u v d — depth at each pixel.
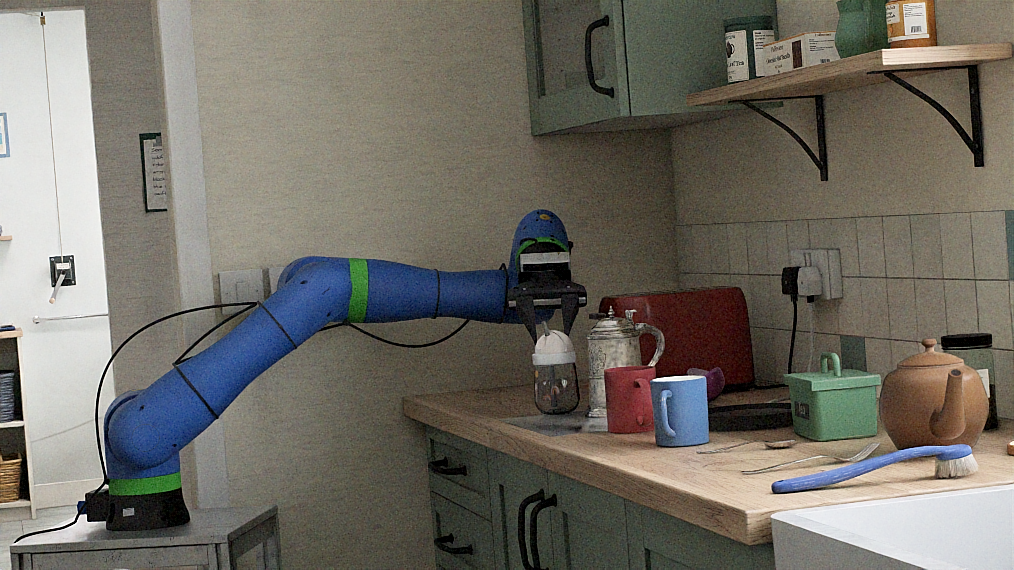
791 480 2.368
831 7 3.408
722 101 3.440
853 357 3.422
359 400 4.087
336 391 4.075
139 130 6.356
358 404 4.087
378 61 4.088
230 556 3.580
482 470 3.664
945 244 3.060
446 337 3.904
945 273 3.068
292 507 4.056
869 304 3.342
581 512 3.028
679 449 2.867
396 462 4.108
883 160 3.261
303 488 4.061
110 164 6.335
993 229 2.911
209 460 3.999
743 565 2.378
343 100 4.071
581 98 3.778
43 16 9.817
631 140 4.225
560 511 3.142
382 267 3.822
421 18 4.109
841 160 3.419
